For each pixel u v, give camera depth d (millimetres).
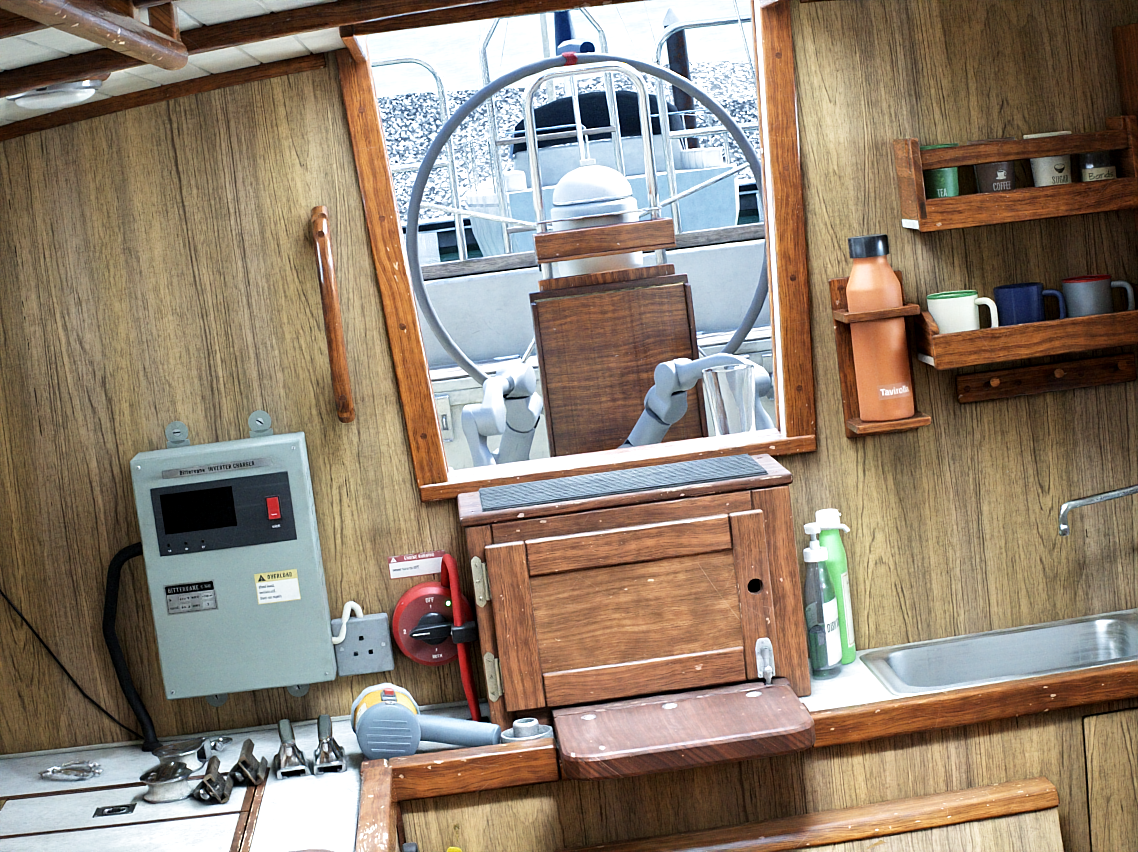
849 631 3402
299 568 3330
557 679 3205
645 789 3123
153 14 2095
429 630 3362
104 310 3376
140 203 3361
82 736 3443
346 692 3455
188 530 3314
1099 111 3415
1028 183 3422
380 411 3412
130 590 3422
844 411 3436
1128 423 3469
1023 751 3145
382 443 3417
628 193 5349
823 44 3385
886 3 3382
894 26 3387
